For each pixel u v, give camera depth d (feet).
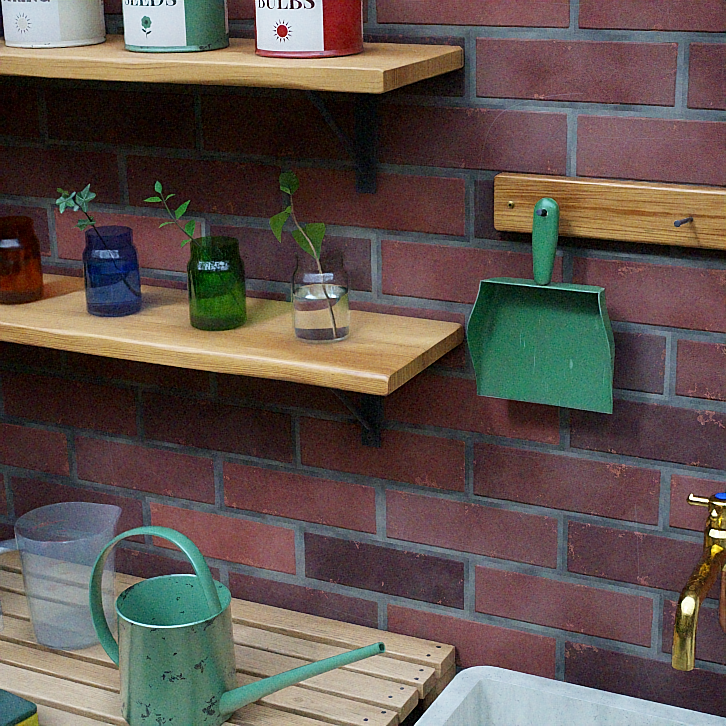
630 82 4.916
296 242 5.661
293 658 5.776
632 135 4.964
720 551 4.953
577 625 5.591
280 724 5.329
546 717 5.504
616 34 4.891
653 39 4.842
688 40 4.793
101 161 5.957
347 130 5.430
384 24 5.247
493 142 5.191
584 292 5.081
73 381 6.349
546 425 5.411
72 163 6.024
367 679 5.614
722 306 4.993
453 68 5.067
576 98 5.013
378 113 5.355
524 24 5.020
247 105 5.586
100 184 5.992
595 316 5.078
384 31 5.254
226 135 5.664
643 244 5.054
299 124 5.511
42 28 5.293
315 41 4.849
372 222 5.492
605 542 5.440
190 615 5.575
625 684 5.572
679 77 4.840
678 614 4.691
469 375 5.493
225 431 6.065
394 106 5.319
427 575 5.827
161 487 6.299
